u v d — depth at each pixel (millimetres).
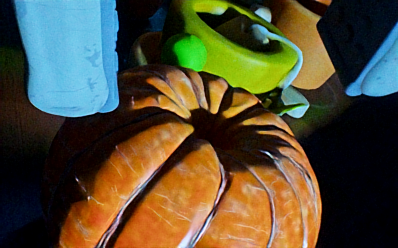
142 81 108
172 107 103
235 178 91
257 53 174
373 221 183
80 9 56
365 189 200
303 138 215
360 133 243
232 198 89
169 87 109
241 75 172
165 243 85
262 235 89
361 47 76
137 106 99
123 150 92
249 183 92
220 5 206
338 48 83
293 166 103
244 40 193
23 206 125
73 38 60
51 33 59
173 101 105
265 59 172
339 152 218
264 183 95
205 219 87
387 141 248
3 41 183
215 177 90
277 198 94
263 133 110
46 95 68
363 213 185
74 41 60
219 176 91
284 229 92
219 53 169
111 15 59
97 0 56
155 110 100
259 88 179
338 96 272
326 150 214
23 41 62
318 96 260
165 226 86
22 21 58
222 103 116
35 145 145
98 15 58
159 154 91
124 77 110
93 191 91
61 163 100
